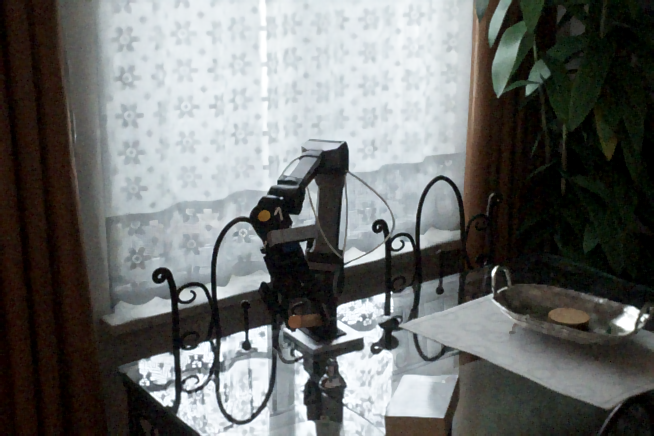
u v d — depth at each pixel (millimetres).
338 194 2316
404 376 2009
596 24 2795
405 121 3144
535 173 2948
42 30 2164
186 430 2040
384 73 2875
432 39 3061
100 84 2391
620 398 2107
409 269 3139
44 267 2287
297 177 2101
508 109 2988
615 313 2395
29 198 2227
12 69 2144
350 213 2916
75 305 2372
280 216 1936
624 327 2358
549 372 2221
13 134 2209
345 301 3023
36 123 2200
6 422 2398
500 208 3075
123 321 2541
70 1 2337
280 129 2832
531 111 3050
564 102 2713
